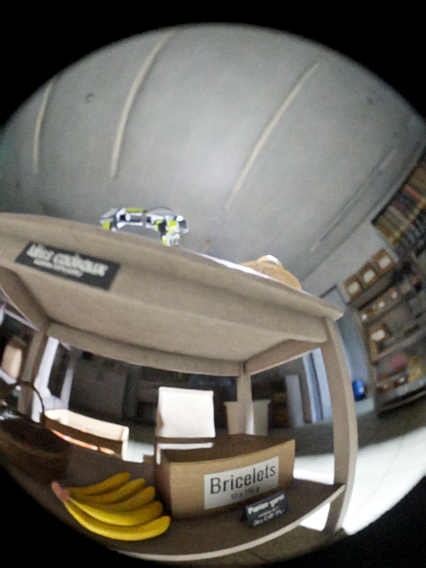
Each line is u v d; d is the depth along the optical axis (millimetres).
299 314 378
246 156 1341
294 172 1426
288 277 445
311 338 355
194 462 205
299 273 2796
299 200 1711
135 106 759
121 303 231
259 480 208
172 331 481
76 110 496
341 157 1114
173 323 437
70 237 200
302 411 2000
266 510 110
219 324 281
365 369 2814
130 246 230
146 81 512
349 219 1790
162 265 266
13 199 980
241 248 2398
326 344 379
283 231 2118
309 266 2641
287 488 199
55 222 182
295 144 1146
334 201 1624
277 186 1601
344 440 209
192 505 134
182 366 658
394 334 1052
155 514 87
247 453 252
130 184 1537
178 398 796
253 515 100
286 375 2300
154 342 569
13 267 143
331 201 1635
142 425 1982
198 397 843
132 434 1332
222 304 294
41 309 411
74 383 1744
